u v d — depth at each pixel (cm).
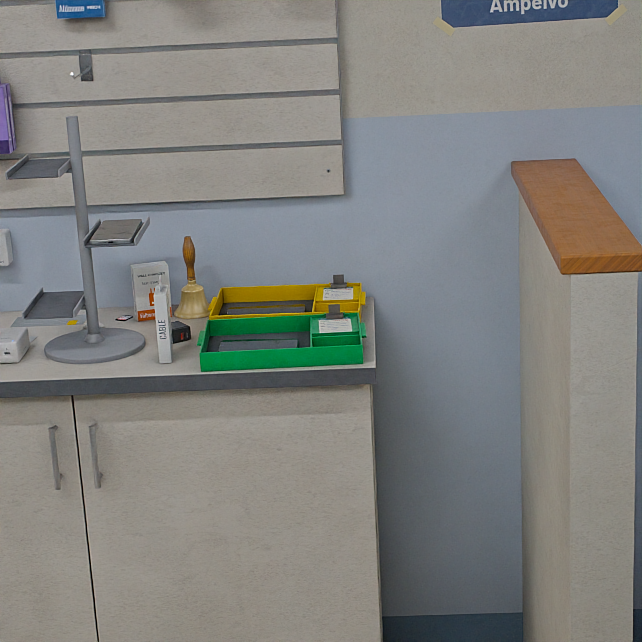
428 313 295.9
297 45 278.7
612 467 224.2
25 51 280.5
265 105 282.3
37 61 281.0
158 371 256.0
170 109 283.0
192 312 286.1
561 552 240.6
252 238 292.3
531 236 267.4
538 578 279.5
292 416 258.5
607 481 224.9
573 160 283.2
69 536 266.7
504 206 288.9
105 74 281.4
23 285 296.5
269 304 291.5
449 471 306.2
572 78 281.0
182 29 278.4
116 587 269.6
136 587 269.5
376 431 303.9
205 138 284.5
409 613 316.4
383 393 301.4
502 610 315.5
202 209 290.8
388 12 278.2
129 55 280.1
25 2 279.0
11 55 282.1
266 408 258.2
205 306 287.6
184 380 253.8
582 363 219.3
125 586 269.5
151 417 259.3
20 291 297.0
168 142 285.0
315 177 286.2
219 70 280.5
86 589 269.9
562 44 279.1
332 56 279.1
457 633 317.5
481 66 280.8
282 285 292.9
